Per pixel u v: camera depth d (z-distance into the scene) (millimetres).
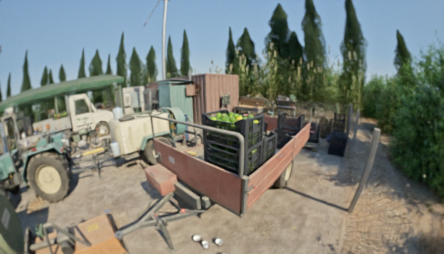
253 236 1786
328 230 1639
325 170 3255
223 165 1557
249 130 1446
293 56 8969
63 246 655
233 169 1493
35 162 1367
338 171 3119
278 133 3299
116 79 8296
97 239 1064
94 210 1923
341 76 7693
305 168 3458
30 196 1421
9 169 866
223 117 1538
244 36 11264
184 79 7686
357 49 6117
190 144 5253
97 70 13213
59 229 674
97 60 13216
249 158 1451
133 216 2020
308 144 4558
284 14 9047
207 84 6799
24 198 1236
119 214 1979
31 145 2478
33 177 1297
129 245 1472
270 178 1726
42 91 4484
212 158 1648
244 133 1309
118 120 3401
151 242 1607
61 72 10238
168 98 6663
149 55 19095
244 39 11226
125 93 11881
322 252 1319
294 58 9138
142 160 4008
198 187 1743
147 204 2352
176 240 1703
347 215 1741
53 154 1777
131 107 12576
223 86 7634
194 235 1816
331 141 3974
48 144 1789
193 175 1748
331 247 1346
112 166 3545
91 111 5937
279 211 2213
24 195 1310
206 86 6776
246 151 1364
